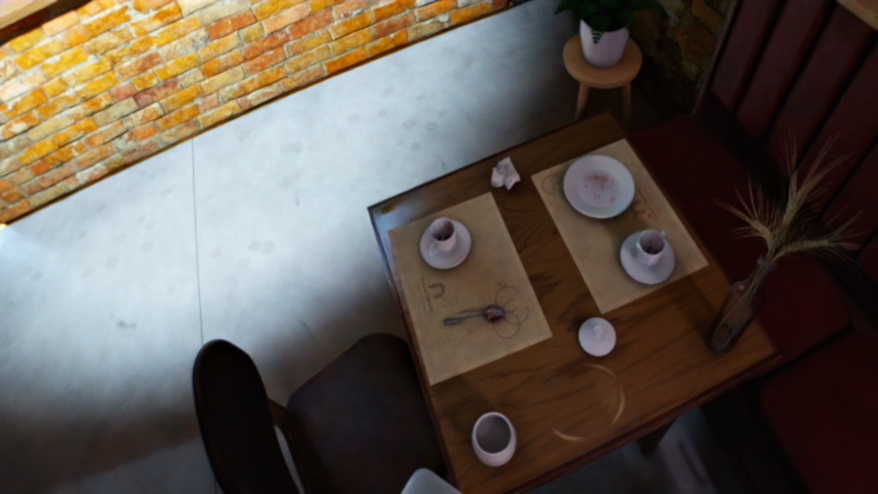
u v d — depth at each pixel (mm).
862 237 1223
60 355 2188
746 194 1488
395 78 2741
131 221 2547
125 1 2201
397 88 2696
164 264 2355
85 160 2669
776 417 1157
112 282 2357
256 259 2274
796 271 1331
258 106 2826
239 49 2575
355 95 2725
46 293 2400
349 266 2170
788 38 1295
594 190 1229
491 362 1063
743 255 1387
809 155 1322
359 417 1344
